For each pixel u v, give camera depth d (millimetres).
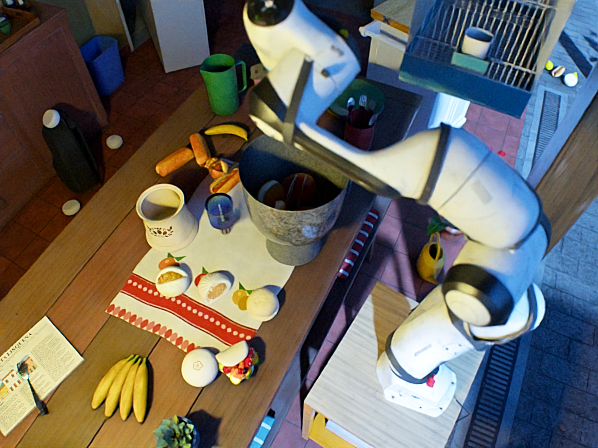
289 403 1391
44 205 2416
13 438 1023
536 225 548
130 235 1401
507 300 555
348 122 1601
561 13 690
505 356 1923
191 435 989
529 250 586
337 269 1334
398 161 554
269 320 1236
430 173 537
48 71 2198
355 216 1451
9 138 2127
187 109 1761
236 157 1604
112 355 1167
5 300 1255
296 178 1264
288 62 584
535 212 528
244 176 1168
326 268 1336
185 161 1553
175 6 2757
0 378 1105
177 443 951
